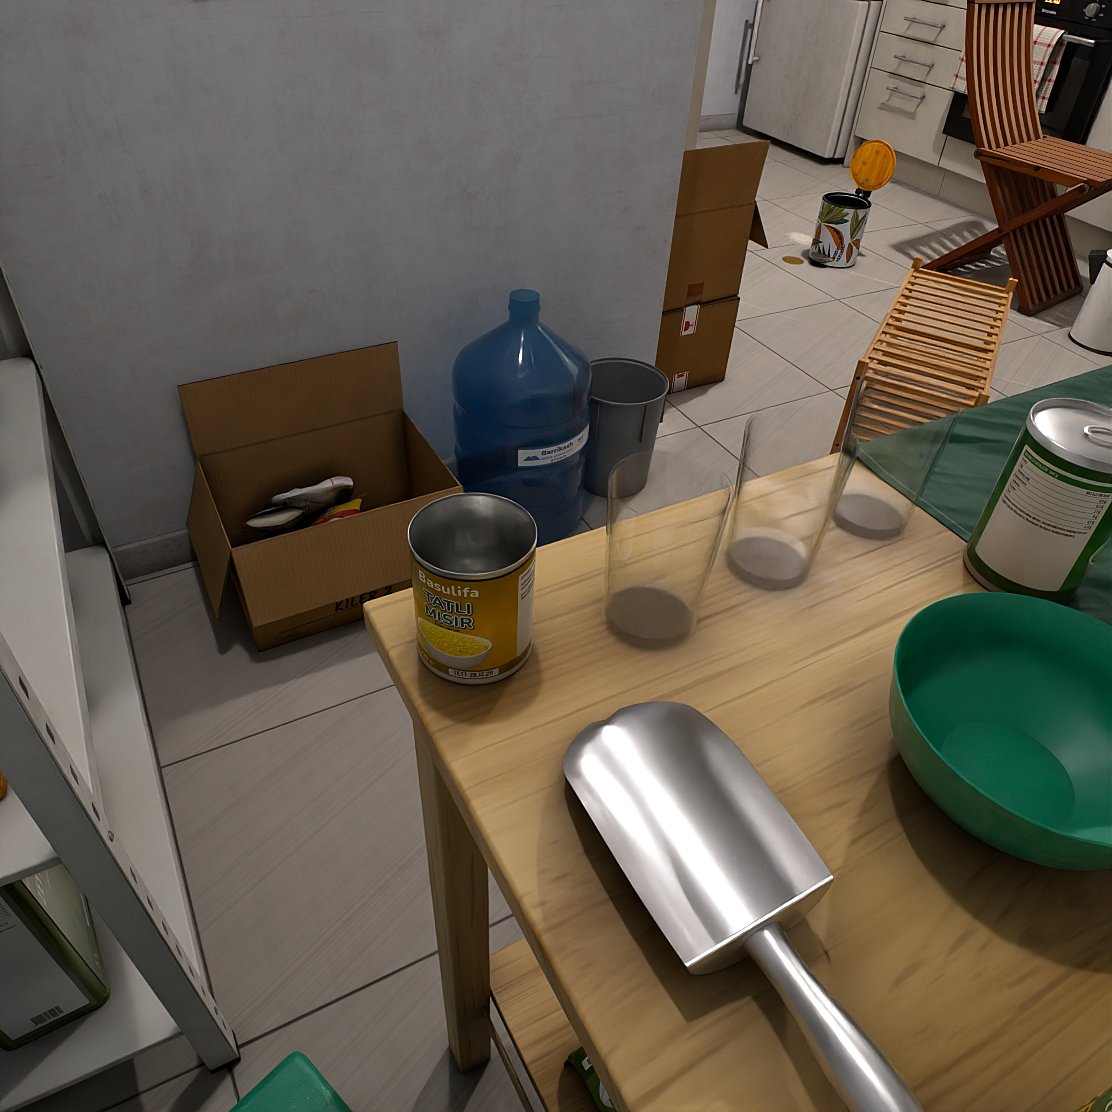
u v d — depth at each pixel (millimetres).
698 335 2118
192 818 1202
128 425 1410
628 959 344
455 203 1456
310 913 1104
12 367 1185
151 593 1551
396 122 1325
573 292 1691
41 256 1194
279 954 1061
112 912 689
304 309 1440
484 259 1549
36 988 806
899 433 662
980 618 441
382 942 1080
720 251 1996
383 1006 1019
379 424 1629
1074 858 338
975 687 447
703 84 2176
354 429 1608
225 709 1356
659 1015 327
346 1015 1009
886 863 381
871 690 461
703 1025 325
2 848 627
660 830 386
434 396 1680
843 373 2331
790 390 2243
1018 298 2818
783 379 2288
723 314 2116
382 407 1609
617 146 1539
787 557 545
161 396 1408
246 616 1460
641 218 1661
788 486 607
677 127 1575
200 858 1156
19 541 899
